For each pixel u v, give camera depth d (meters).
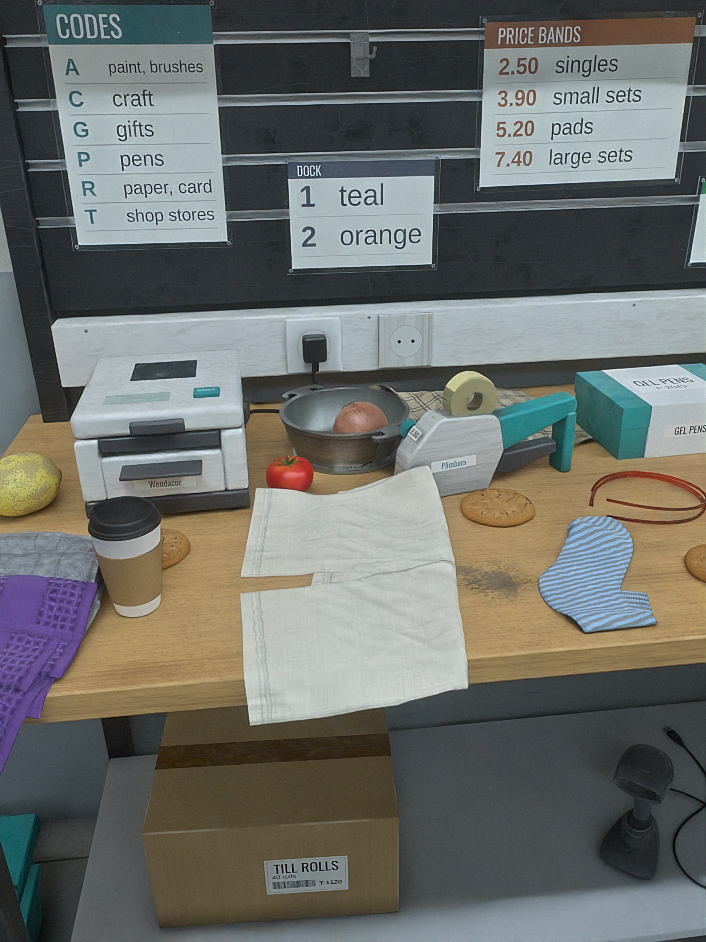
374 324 1.201
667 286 1.304
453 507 0.953
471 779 1.432
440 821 1.351
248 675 0.683
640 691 1.677
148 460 0.906
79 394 1.271
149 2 1.018
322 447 1.019
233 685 0.686
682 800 1.381
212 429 0.911
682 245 1.231
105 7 1.014
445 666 0.684
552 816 1.356
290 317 1.182
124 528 0.712
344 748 1.237
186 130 1.084
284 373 1.218
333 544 0.868
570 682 1.644
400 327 1.197
